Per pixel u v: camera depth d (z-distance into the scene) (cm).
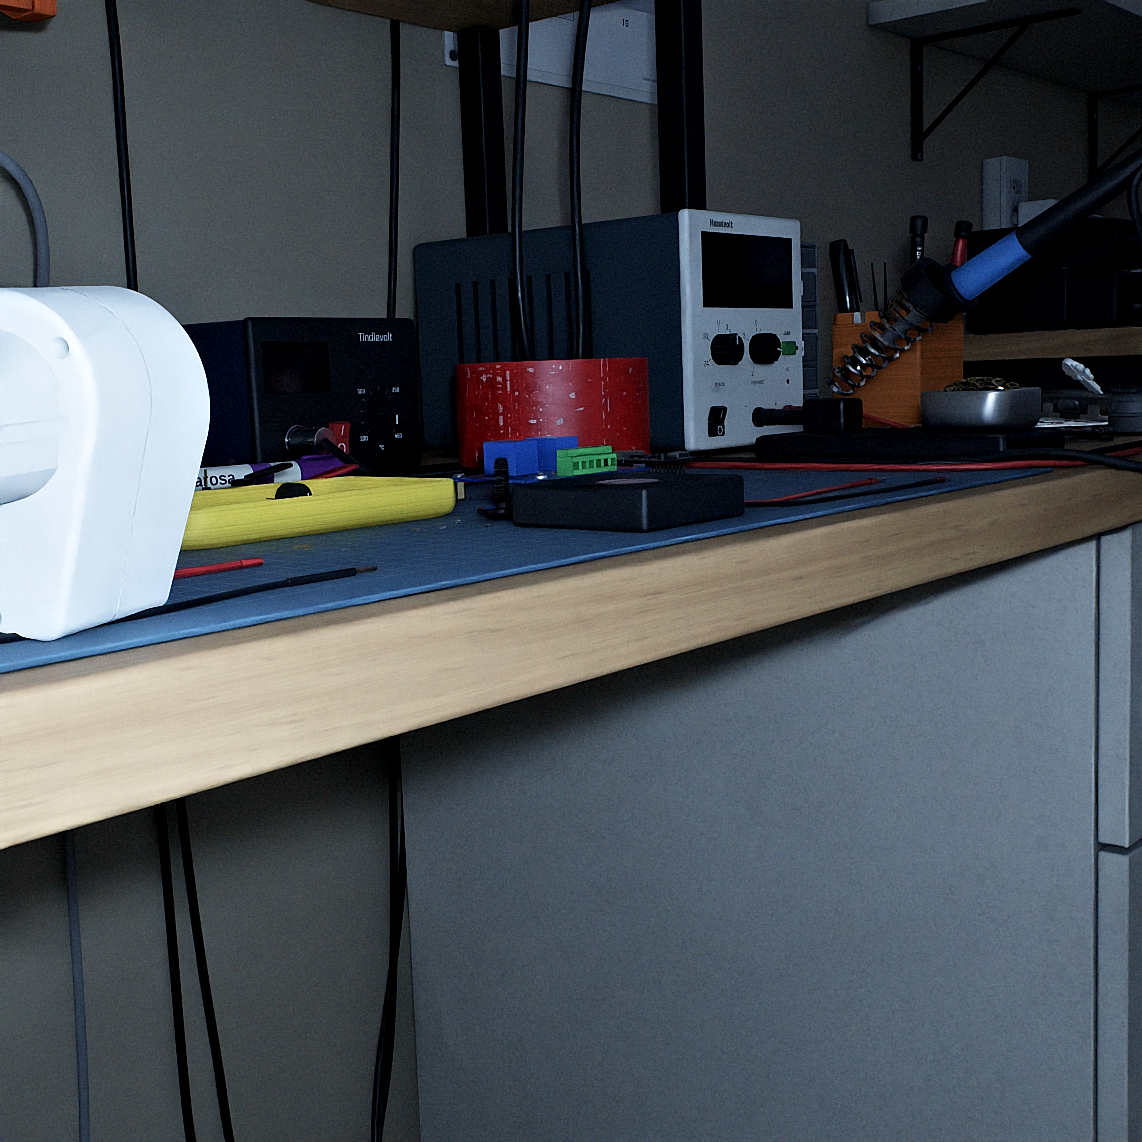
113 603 33.4
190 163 104.2
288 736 33.0
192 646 32.0
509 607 38.4
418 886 119.2
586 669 41.0
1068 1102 85.5
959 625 86.1
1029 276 170.9
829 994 95.1
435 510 56.6
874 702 90.3
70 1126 101.1
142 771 30.2
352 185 115.7
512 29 127.9
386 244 118.7
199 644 32.3
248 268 108.5
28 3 70.9
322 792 116.7
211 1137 110.3
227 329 79.5
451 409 104.1
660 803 102.1
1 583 32.1
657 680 100.9
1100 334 161.8
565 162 134.9
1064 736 82.9
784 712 94.6
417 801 118.0
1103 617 80.9
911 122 184.6
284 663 32.8
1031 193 213.1
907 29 177.6
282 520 50.9
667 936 103.1
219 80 105.7
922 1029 91.0
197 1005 108.6
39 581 31.7
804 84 165.1
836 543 51.2
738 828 98.1
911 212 185.9
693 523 50.7
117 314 32.3
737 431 94.7
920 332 81.7
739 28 154.9
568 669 40.4
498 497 54.9
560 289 96.4
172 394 32.9
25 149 94.8
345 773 118.4
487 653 37.9
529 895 111.3
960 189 195.9
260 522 50.2
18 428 29.4
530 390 79.0
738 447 101.8
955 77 193.0
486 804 113.1
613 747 104.2
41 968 98.8
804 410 84.7
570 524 50.6
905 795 89.7
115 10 96.1
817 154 168.1
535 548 45.7
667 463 73.8
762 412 95.5
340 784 118.1
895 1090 92.8
